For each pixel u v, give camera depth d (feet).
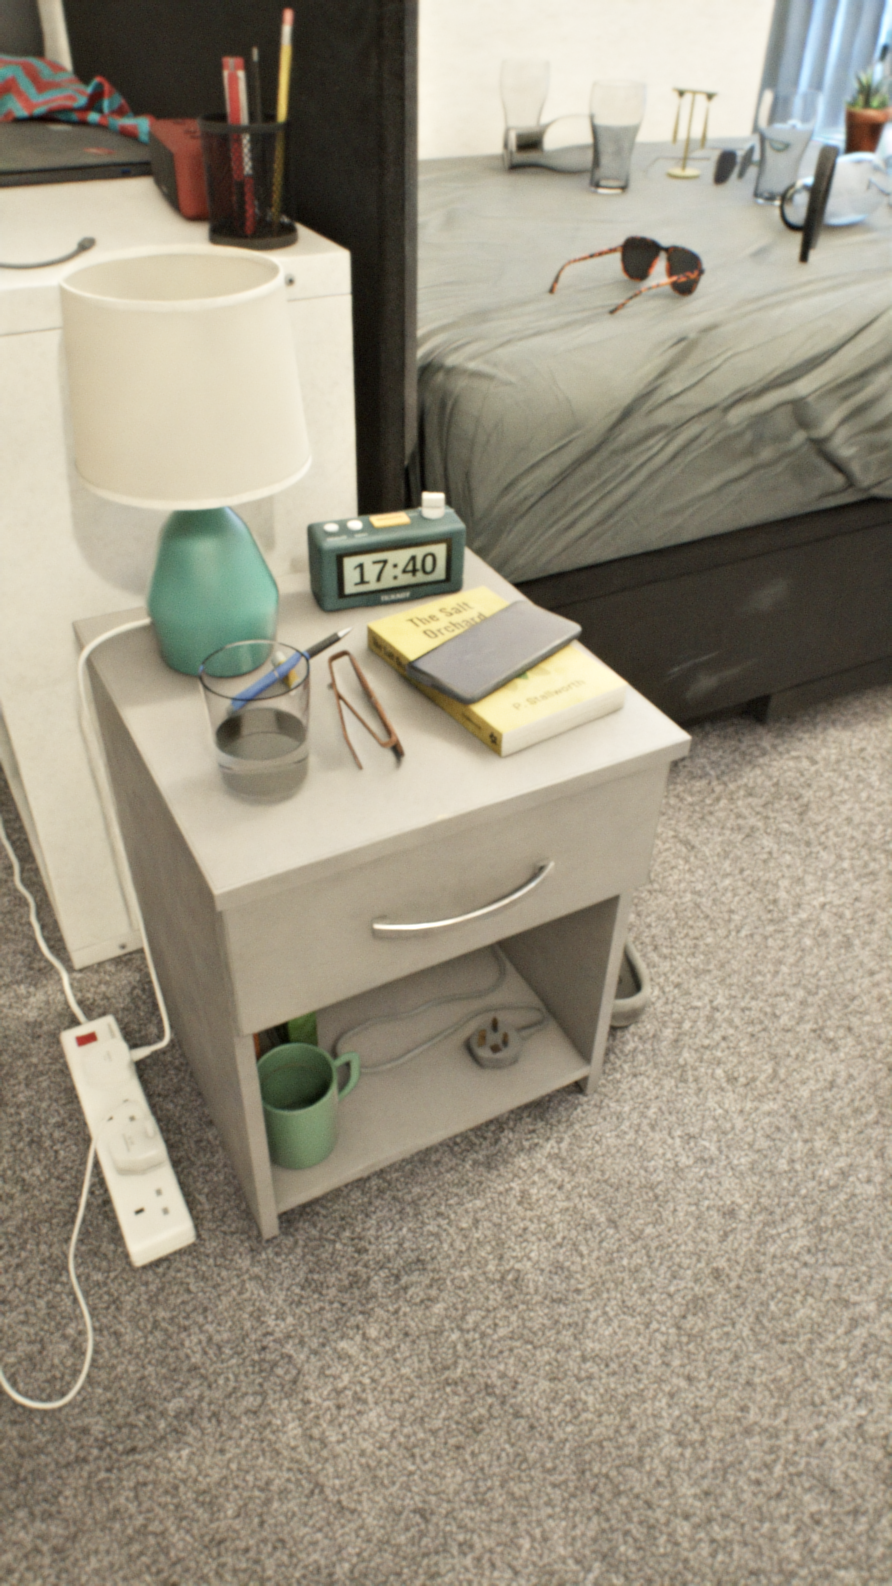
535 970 4.037
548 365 3.814
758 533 4.743
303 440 2.765
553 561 4.178
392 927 2.742
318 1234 3.532
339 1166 3.518
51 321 2.988
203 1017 3.275
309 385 3.436
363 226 3.316
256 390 2.540
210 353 2.436
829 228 5.426
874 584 5.317
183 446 2.526
